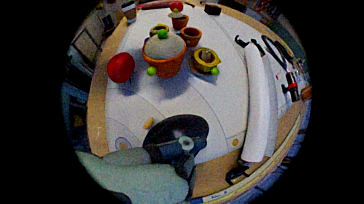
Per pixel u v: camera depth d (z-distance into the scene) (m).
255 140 0.109
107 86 0.158
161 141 0.110
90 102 0.138
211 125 0.156
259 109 0.128
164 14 0.280
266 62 0.184
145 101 0.159
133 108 0.152
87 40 0.715
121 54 0.116
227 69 0.200
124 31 0.230
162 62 0.111
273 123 0.127
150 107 0.156
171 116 0.150
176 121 0.127
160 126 0.131
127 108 0.150
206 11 0.311
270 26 1.494
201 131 0.123
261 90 0.136
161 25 0.186
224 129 0.155
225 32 0.263
